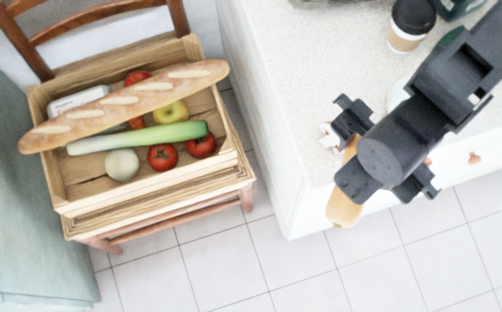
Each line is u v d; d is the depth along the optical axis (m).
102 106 1.203
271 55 0.966
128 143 1.277
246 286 1.726
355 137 0.829
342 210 0.801
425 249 1.743
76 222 1.320
